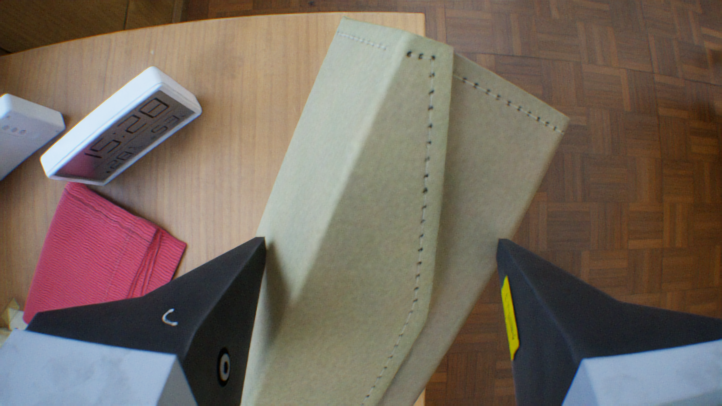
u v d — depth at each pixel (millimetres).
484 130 110
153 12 980
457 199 116
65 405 58
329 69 123
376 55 98
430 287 120
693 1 1151
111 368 66
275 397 119
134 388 63
